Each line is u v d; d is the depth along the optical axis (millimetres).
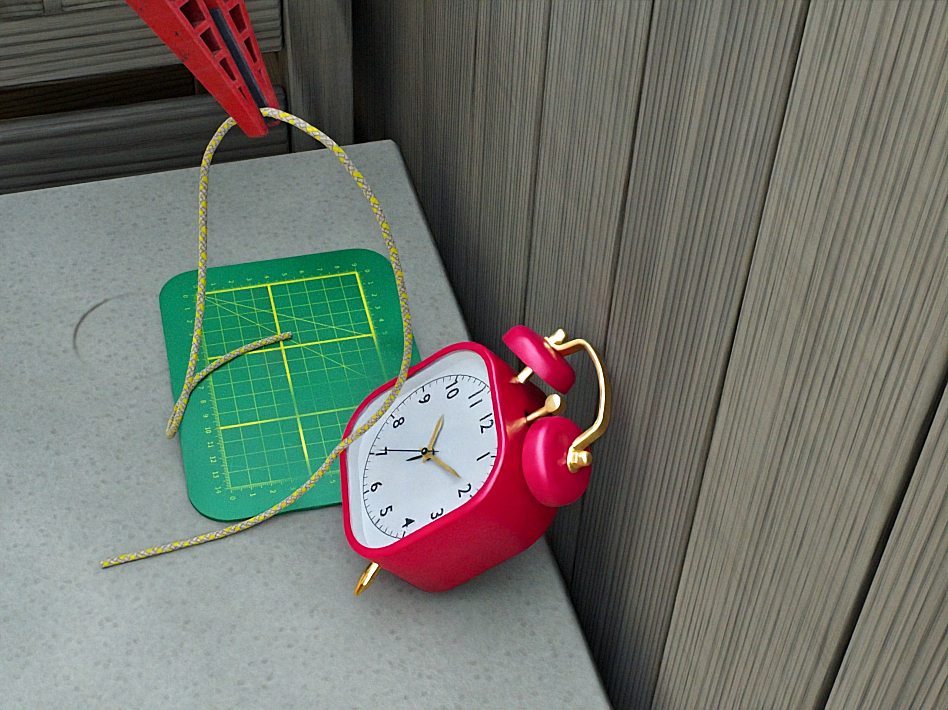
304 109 1054
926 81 395
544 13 706
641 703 745
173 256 900
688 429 615
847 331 463
